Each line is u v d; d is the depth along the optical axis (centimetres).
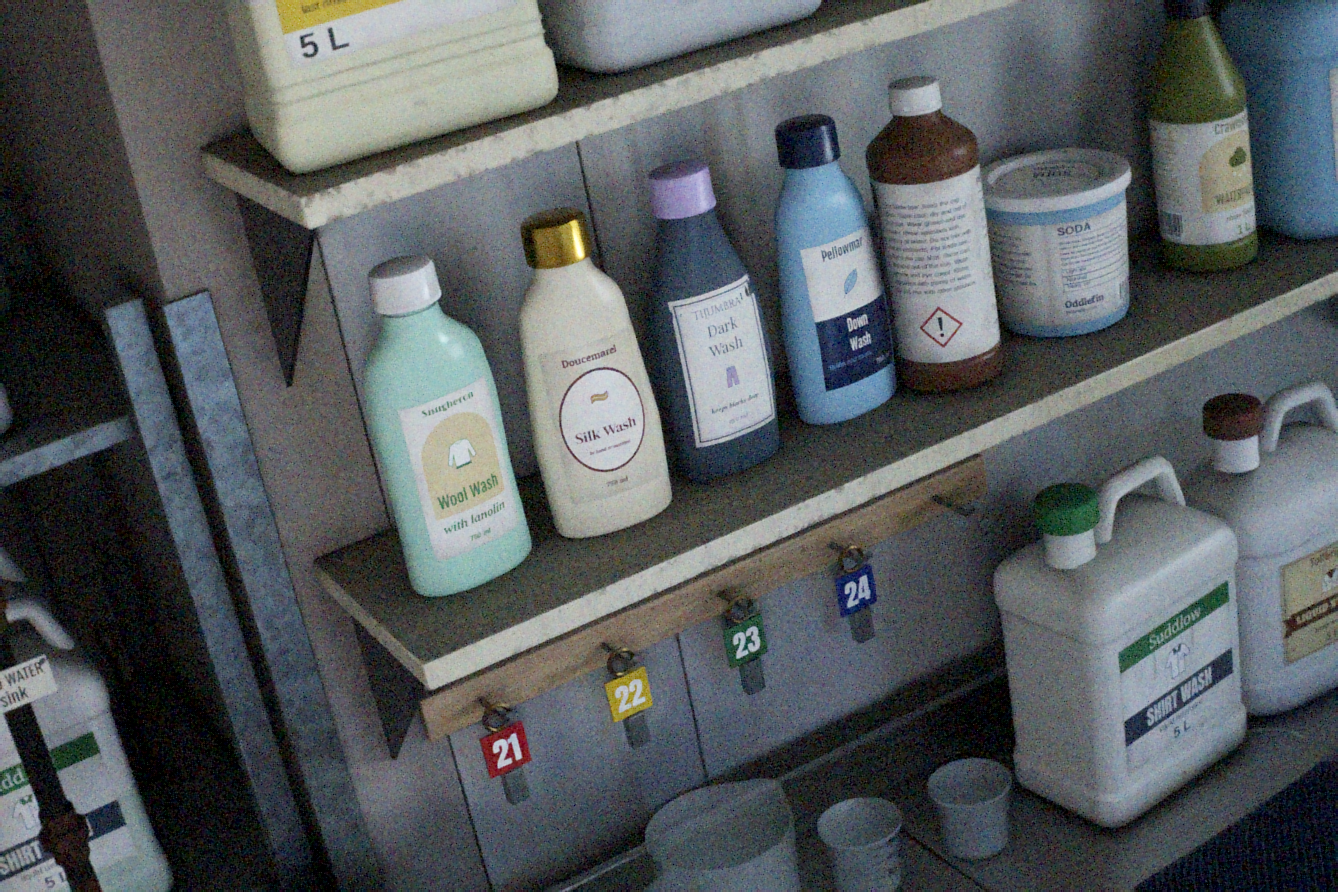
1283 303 164.5
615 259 157.0
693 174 142.2
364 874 161.2
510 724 164.8
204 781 181.3
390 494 139.5
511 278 152.9
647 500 146.2
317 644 153.7
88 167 149.2
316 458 149.2
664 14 132.4
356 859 160.4
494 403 139.7
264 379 145.2
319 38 120.8
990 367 157.7
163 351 147.6
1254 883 149.2
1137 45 177.3
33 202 178.7
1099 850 164.6
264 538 148.2
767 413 151.3
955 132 150.8
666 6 132.5
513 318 154.0
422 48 123.5
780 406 161.6
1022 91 172.3
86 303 171.2
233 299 142.2
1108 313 163.4
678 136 156.6
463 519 139.7
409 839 163.1
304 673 153.2
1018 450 184.0
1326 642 175.7
